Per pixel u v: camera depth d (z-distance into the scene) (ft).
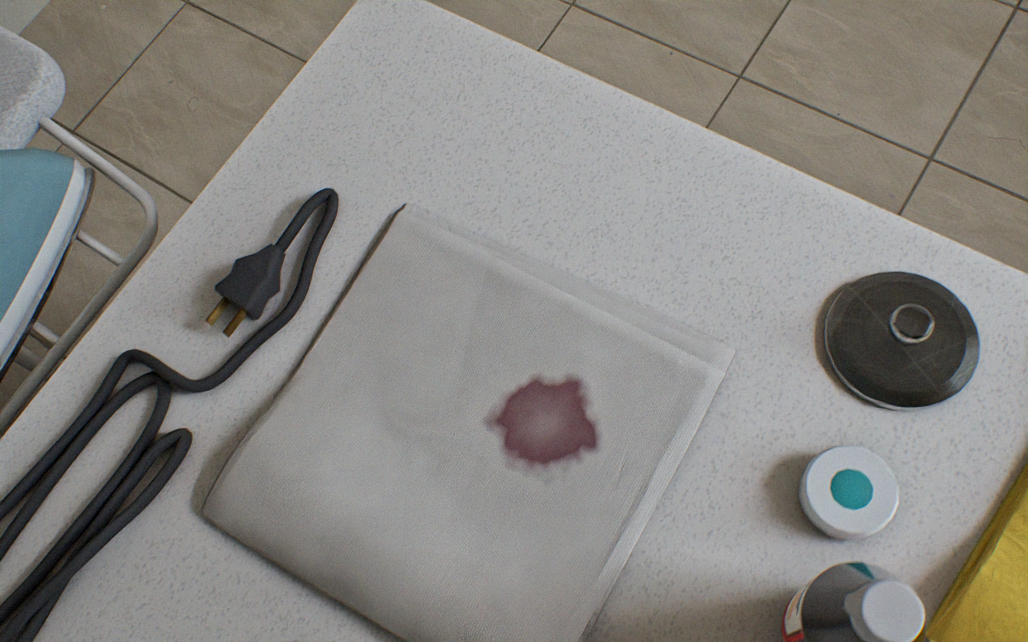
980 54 5.085
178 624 1.489
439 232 1.675
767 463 1.465
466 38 1.849
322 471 1.498
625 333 1.557
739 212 1.632
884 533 1.404
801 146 5.016
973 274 1.537
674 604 1.405
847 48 5.206
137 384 1.634
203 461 1.587
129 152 5.575
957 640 1.300
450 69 1.826
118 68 5.829
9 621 1.526
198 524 1.547
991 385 1.466
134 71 5.804
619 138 1.719
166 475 1.563
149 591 1.515
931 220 4.763
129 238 5.347
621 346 1.549
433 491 1.497
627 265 1.622
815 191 1.629
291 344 1.648
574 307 1.586
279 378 1.627
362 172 1.763
